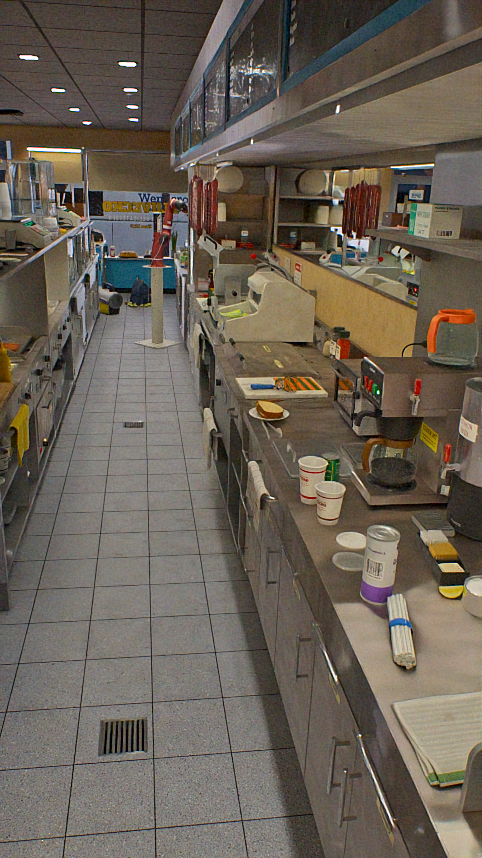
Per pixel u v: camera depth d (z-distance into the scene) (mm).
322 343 4089
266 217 6447
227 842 2013
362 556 1834
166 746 2350
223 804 2137
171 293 12113
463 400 2027
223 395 3806
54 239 4977
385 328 3369
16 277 4323
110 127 11012
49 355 4309
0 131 11146
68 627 2960
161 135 11478
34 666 2716
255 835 2038
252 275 4541
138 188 11694
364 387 2138
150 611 3090
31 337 4344
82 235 7534
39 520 3883
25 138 11228
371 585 1612
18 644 2841
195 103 5088
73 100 7511
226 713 2506
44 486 4317
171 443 5105
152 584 3299
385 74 1145
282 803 2147
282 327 4235
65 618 3020
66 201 11667
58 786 2181
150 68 5266
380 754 1385
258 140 2495
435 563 1740
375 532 1607
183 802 2139
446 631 1532
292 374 3520
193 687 2631
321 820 1866
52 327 4693
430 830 1071
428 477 2175
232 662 2776
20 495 3628
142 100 7305
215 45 3619
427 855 1157
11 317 4402
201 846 1999
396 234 2504
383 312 3394
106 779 2212
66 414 5663
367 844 1475
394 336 3250
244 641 2907
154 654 2808
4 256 3774
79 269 6992
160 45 4382
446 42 891
